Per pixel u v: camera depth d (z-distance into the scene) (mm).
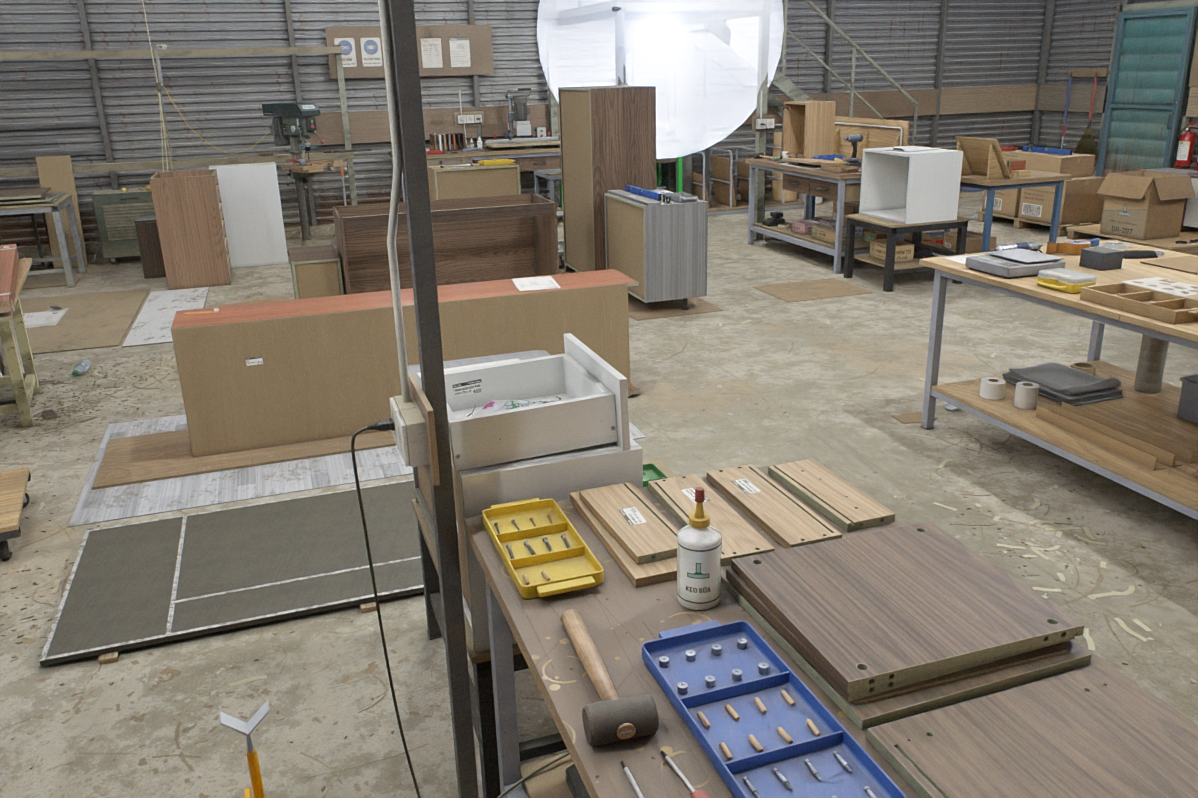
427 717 2582
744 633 1501
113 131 9322
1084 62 11994
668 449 4333
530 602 1619
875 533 1698
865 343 5866
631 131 7140
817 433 4473
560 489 2037
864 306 6743
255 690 2715
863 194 7483
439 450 1865
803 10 11336
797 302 6904
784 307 6774
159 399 5187
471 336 4621
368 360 4486
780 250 8814
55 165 8759
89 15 8996
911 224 7021
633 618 1564
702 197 10957
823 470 2064
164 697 2696
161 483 4105
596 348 4854
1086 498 3750
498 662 1979
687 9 8160
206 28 9323
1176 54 10698
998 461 4112
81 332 6567
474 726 2321
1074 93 12079
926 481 3937
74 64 9071
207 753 2468
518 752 2064
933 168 6940
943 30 11920
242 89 9588
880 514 1859
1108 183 8475
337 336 4409
